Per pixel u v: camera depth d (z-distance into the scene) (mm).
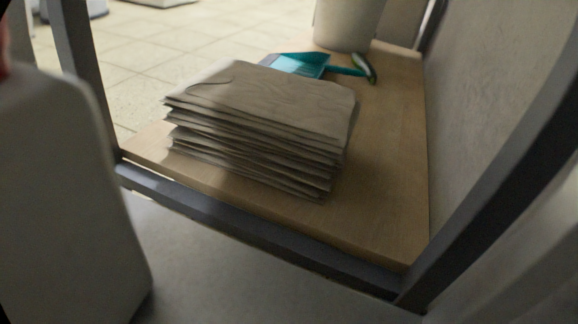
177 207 458
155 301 259
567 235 141
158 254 298
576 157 229
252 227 431
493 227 262
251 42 1521
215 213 440
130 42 1285
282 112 444
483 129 471
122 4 1848
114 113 819
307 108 469
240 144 445
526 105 351
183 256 302
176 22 1631
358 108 535
